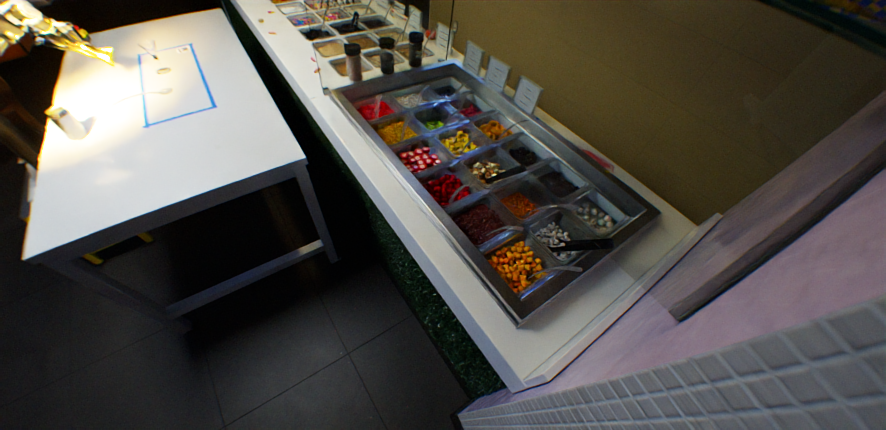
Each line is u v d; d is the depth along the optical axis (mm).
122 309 1440
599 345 498
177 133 1067
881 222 168
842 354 138
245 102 1203
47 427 1120
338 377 1350
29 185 1272
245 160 1007
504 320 672
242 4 1647
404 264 1232
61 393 1199
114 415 1178
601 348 468
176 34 1541
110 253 1612
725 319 231
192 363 1329
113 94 1191
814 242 224
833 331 140
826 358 145
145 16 3503
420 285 1229
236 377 1314
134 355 1323
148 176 937
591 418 363
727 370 198
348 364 1386
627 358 329
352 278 1642
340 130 1021
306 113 1660
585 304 709
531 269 809
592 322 657
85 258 1580
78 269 861
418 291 1217
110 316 1414
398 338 1473
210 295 1299
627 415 303
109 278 981
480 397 1160
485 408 779
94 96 1177
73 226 808
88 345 1326
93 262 1523
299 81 1188
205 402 1245
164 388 1259
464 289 710
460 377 1232
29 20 891
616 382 305
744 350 184
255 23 1498
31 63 2767
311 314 1509
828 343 143
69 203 853
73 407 1175
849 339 134
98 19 3426
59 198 861
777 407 173
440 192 960
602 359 403
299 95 1258
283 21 1529
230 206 1865
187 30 1574
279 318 1485
